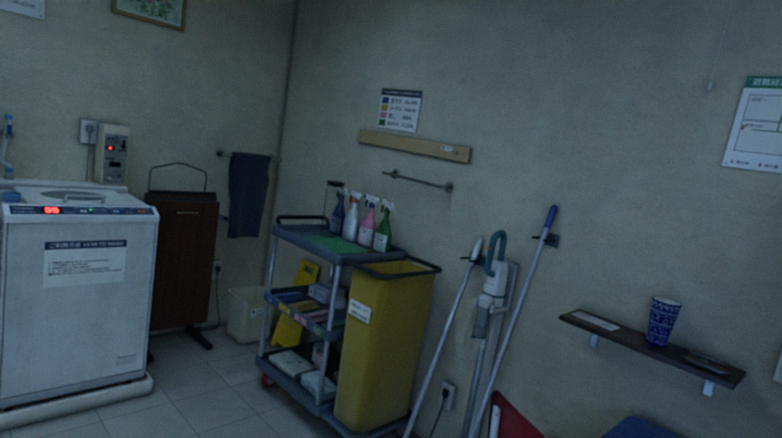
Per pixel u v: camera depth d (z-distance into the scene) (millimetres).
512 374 2100
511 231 2101
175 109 2847
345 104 2882
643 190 1730
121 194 2561
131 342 2362
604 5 1826
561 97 1942
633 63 1754
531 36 2034
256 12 3050
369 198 2539
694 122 1622
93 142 2576
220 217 2973
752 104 1512
